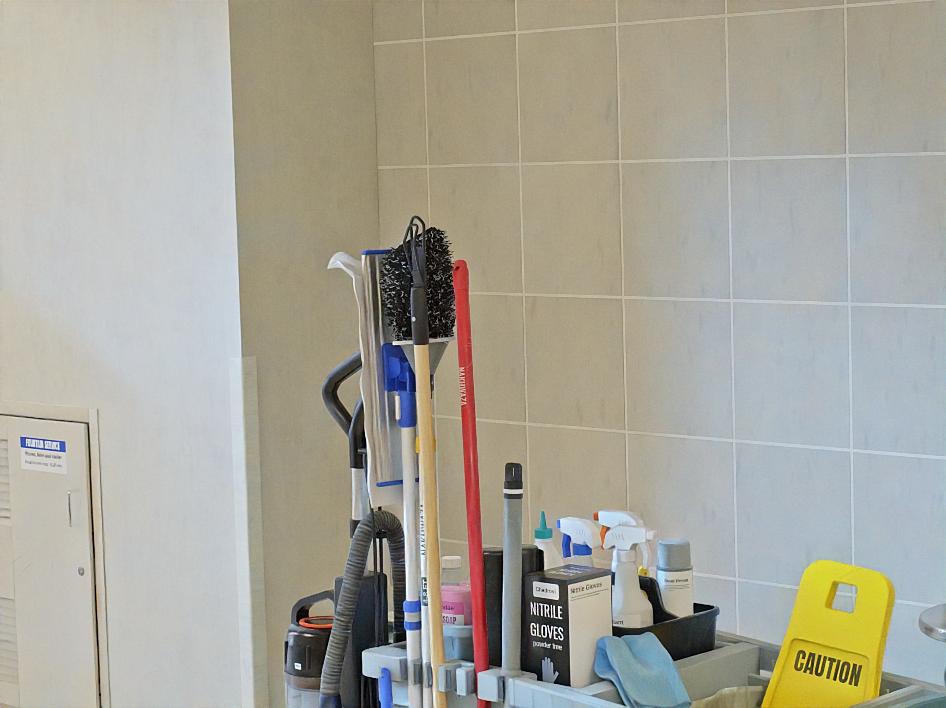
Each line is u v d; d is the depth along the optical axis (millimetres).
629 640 3865
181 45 5405
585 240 5181
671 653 3948
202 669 5545
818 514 4792
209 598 5503
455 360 5502
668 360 5041
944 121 4501
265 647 5430
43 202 5843
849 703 3826
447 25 5429
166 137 5472
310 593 5533
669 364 5040
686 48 4934
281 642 5471
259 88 5353
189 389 5490
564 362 5257
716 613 4024
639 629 3879
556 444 5295
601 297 5163
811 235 4746
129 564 5715
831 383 4741
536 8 5227
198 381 5464
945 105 4497
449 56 5433
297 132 5444
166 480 5582
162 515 5605
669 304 5026
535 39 5237
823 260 4730
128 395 5660
